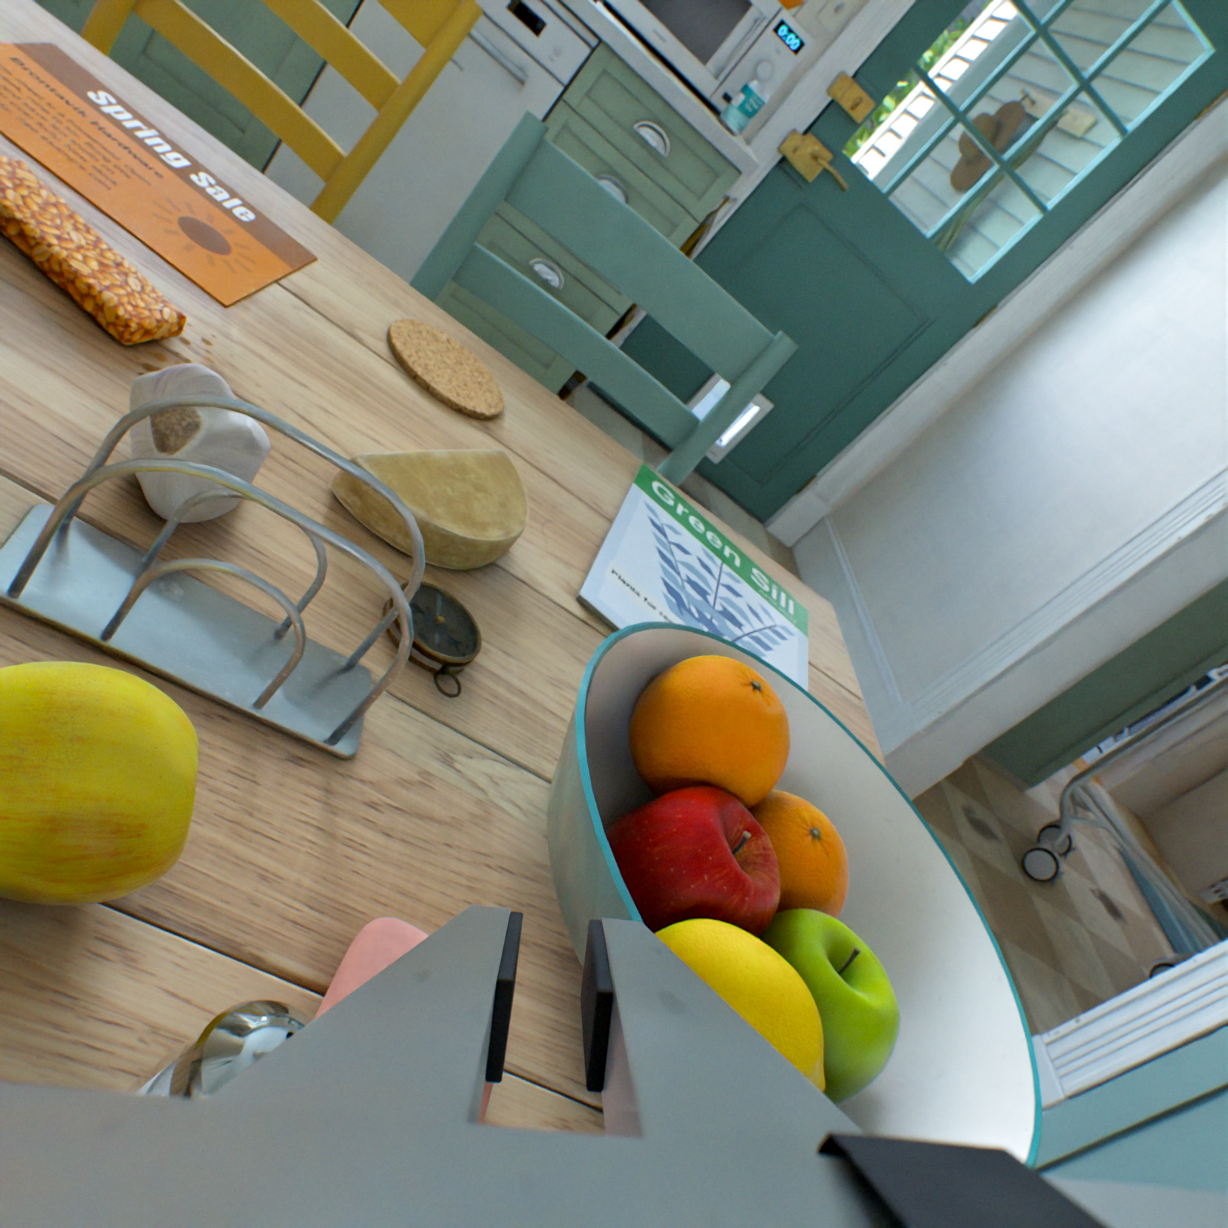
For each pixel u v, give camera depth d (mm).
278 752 376
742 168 2295
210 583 412
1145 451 2493
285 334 594
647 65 2168
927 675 2694
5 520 363
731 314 1031
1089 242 2985
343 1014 96
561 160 930
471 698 480
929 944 492
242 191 687
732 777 429
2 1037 253
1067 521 2581
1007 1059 432
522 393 788
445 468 554
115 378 459
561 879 363
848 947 415
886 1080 438
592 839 332
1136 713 3316
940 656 2693
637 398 1071
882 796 529
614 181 2331
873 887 517
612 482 791
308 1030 91
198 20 1184
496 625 538
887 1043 384
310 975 323
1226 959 1684
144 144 632
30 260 477
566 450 771
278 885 338
